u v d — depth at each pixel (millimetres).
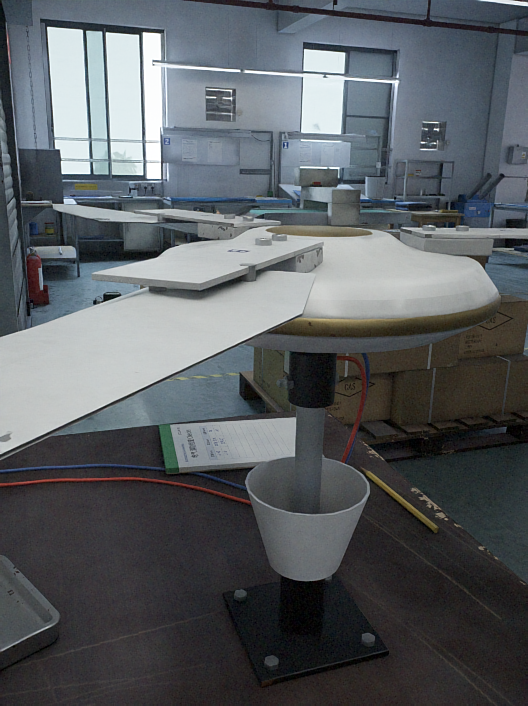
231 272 257
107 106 8609
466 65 10017
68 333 181
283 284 270
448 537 677
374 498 754
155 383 147
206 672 490
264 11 8823
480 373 2861
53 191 6786
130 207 8402
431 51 9767
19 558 626
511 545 2159
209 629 535
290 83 9209
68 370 149
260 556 637
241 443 871
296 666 490
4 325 3222
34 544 649
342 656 501
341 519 468
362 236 422
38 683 476
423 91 9904
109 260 8340
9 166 4739
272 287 265
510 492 2516
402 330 345
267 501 536
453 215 7372
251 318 212
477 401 2901
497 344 2956
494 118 10270
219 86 8903
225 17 8681
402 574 614
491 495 2490
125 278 242
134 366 155
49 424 119
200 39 8655
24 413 123
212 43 8719
